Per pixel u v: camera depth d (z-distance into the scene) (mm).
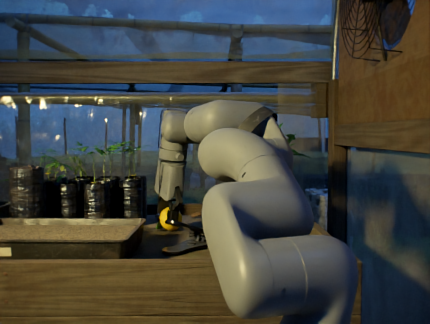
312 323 574
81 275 879
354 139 1387
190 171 13046
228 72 1699
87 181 1341
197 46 4630
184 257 1046
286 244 572
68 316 885
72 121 22976
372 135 1233
